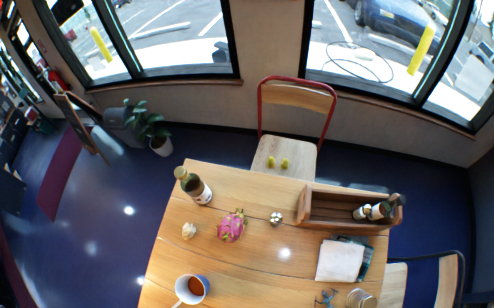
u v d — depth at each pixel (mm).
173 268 496
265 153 1007
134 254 1179
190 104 1409
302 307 409
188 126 1702
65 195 1491
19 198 1438
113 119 1308
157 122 1743
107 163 1585
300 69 932
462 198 1021
